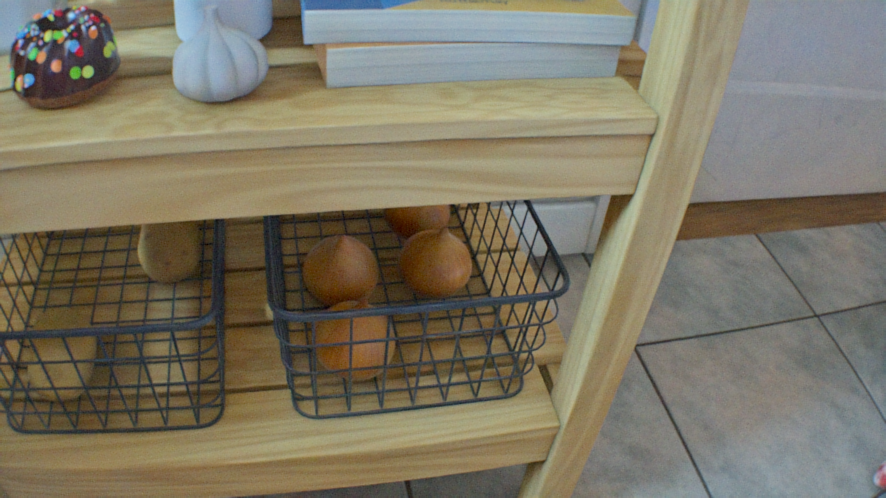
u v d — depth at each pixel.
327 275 0.670
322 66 0.424
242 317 0.690
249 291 0.720
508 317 0.685
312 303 0.714
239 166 0.393
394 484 0.768
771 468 0.803
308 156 0.398
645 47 0.897
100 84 0.389
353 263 0.676
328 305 0.714
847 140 1.220
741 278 1.093
